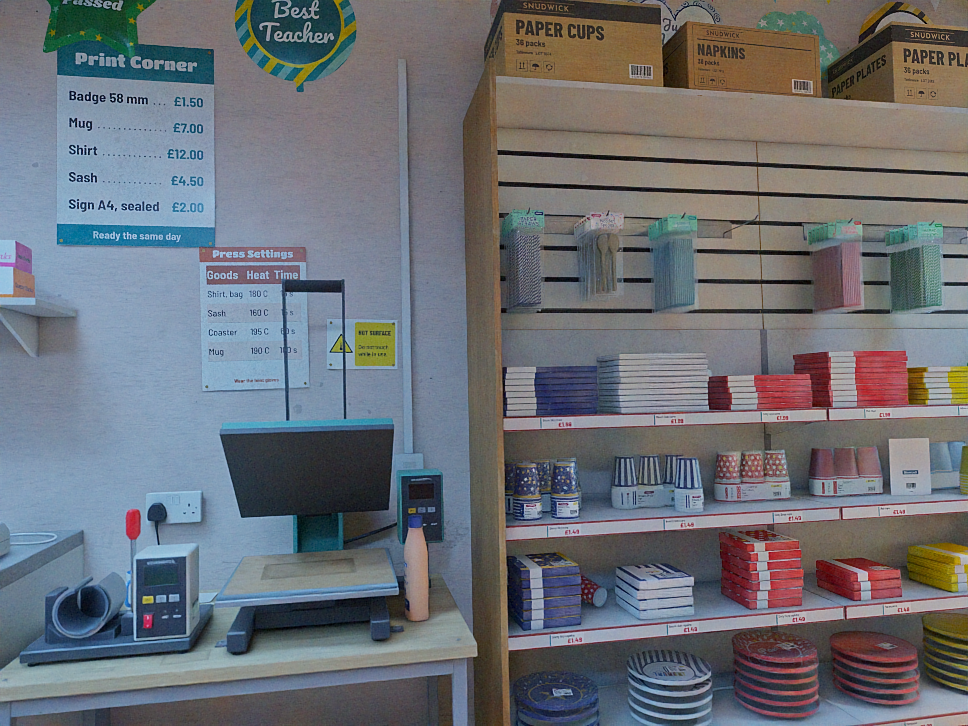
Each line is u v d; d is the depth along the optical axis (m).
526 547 2.155
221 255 2.036
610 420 1.904
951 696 2.057
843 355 2.085
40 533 1.859
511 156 2.199
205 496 2.003
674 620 1.881
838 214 2.417
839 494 2.148
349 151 2.124
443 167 2.178
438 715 2.055
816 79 2.089
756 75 2.043
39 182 1.954
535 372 1.899
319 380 2.078
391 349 2.119
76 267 1.963
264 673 1.427
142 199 2.001
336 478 1.718
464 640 1.535
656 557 2.235
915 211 2.477
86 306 1.964
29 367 1.930
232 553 2.011
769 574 1.961
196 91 2.042
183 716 1.968
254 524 2.026
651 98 2.004
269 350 2.051
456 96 2.195
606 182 2.257
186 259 2.021
